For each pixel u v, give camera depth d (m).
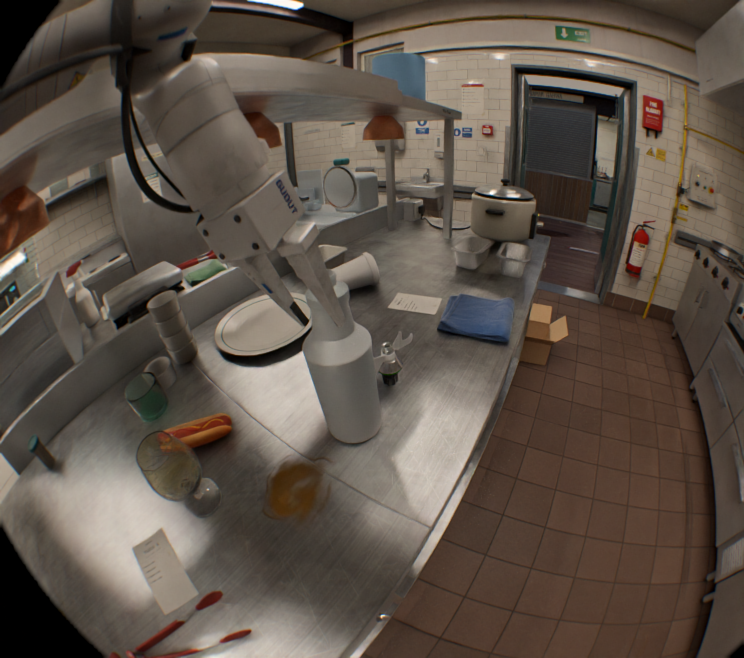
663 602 0.404
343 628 0.167
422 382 0.508
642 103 1.473
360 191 1.333
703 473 0.884
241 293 0.771
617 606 0.498
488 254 1.041
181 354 0.508
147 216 1.512
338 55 2.433
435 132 2.487
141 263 1.561
